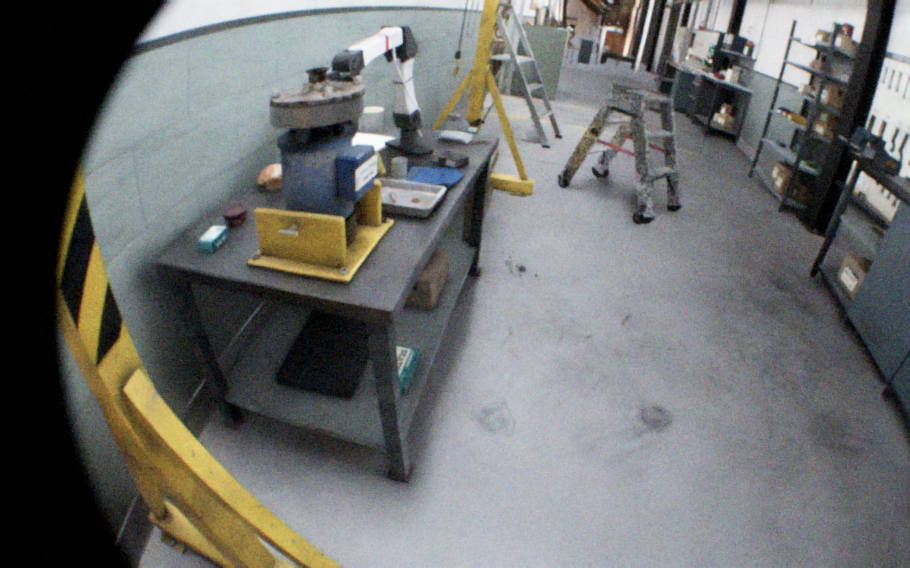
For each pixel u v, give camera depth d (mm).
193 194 912
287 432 1173
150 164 695
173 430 410
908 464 1438
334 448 1179
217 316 1145
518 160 2681
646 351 1787
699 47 6987
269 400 1090
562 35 4996
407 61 1168
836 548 1116
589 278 2143
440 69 2965
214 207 1030
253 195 1046
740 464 1387
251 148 1143
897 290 1761
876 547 1108
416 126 1364
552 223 2541
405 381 1223
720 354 1851
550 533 1109
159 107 657
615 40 11808
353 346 1288
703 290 2248
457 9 2858
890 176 1895
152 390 389
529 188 2769
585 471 1294
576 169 2916
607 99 2547
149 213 740
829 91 2965
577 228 2544
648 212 2698
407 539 1013
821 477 1365
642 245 2520
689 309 2083
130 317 722
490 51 2280
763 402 1650
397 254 915
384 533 1010
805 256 2937
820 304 2399
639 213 2684
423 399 1403
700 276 2360
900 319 1715
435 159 1358
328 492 1060
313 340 1272
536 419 1425
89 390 562
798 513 1234
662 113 2752
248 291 770
